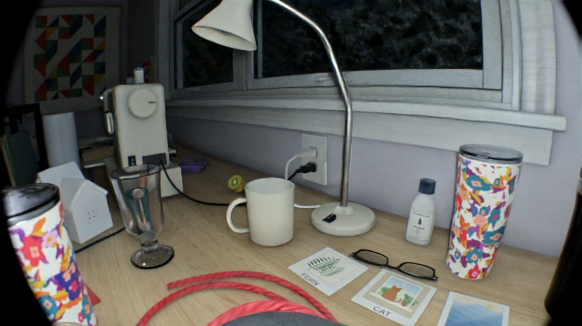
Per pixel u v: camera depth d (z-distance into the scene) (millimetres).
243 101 811
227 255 401
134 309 262
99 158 734
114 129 537
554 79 285
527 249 352
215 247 422
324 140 650
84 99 2051
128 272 332
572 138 286
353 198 620
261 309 185
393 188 541
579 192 191
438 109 412
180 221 509
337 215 498
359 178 600
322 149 659
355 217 490
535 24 291
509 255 347
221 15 357
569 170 294
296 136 725
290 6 417
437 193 472
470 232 301
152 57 1608
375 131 538
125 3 2151
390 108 477
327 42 446
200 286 313
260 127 835
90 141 1516
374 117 534
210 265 372
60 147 719
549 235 323
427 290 303
